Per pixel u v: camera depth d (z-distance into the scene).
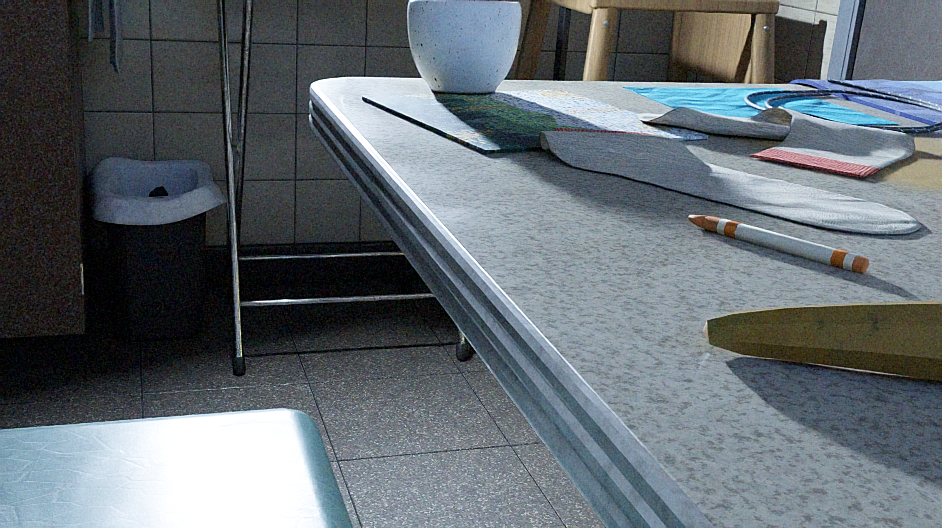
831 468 0.312
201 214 2.145
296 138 2.471
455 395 2.062
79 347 2.073
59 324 1.966
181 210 2.089
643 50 2.649
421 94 0.833
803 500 0.294
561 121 0.767
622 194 0.594
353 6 2.410
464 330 0.470
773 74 2.182
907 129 0.819
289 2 2.367
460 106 0.796
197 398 1.980
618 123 0.774
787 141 0.744
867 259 0.486
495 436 1.915
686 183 0.618
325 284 2.592
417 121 0.737
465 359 2.214
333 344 2.254
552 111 0.801
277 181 2.489
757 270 0.482
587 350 0.382
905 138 0.757
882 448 0.326
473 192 0.577
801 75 2.294
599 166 0.644
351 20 2.418
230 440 0.898
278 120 2.444
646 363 0.375
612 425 0.329
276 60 2.399
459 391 2.079
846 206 0.591
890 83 1.022
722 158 0.698
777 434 0.330
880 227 0.555
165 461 0.859
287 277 2.565
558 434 0.371
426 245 0.529
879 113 0.903
